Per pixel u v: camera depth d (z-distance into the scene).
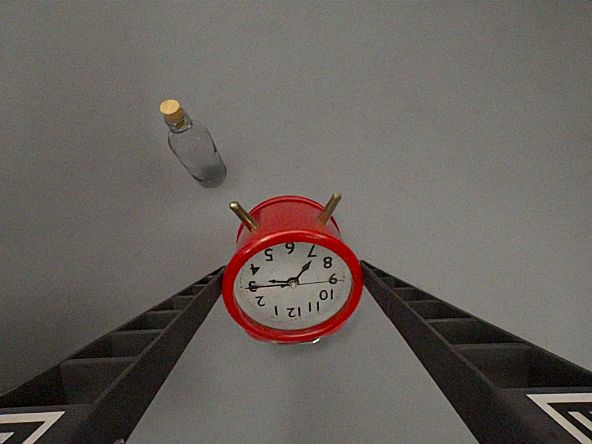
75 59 0.348
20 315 0.229
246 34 0.366
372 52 0.351
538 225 0.257
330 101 0.319
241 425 0.199
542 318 0.226
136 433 0.197
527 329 0.223
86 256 0.248
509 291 0.234
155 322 0.106
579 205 0.265
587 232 0.254
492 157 0.287
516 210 0.263
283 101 0.320
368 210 0.264
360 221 0.260
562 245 0.250
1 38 0.364
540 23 0.369
